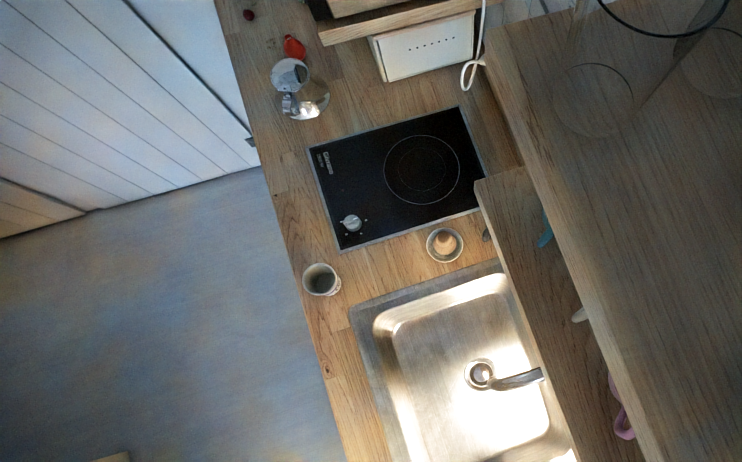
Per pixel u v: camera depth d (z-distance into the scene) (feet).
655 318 0.914
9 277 5.870
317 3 2.336
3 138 4.385
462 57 3.577
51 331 5.771
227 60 4.499
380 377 3.087
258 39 3.559
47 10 3.388
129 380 5.718
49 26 3.506
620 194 0.966
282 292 6.086
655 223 0.958
